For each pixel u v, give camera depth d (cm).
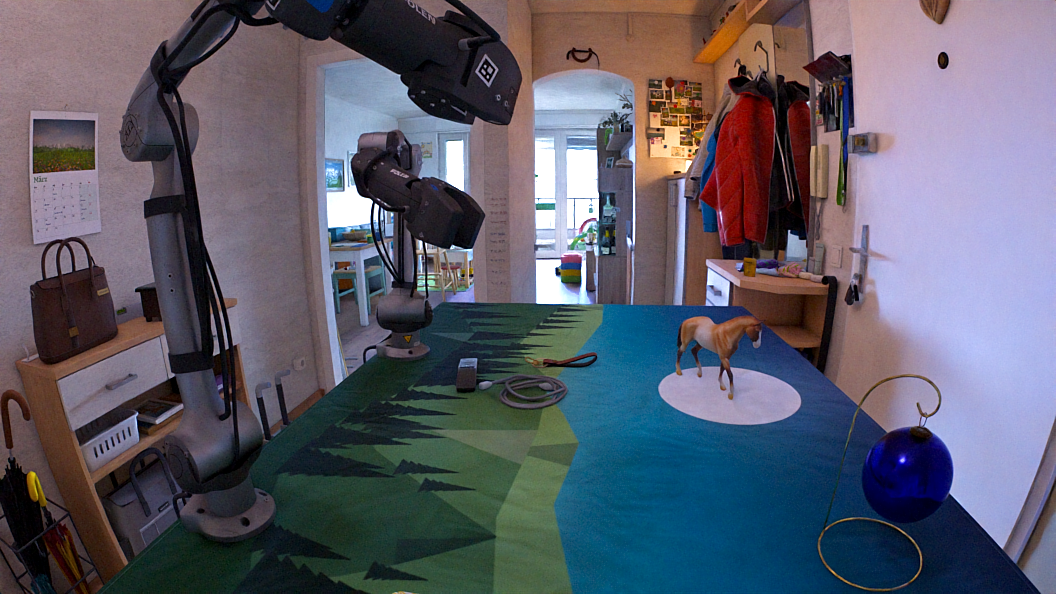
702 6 297.1
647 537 49.0
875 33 116.6
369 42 35.8
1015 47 59.8
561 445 70.1
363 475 61.0
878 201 130.4
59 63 92.0
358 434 72.3
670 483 59.1
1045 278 61.9
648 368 100.3
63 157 102.2
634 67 332.7
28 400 90.0
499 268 258.2
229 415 45.3
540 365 103.3
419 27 37.4
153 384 123.1
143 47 128.6
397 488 58.5
